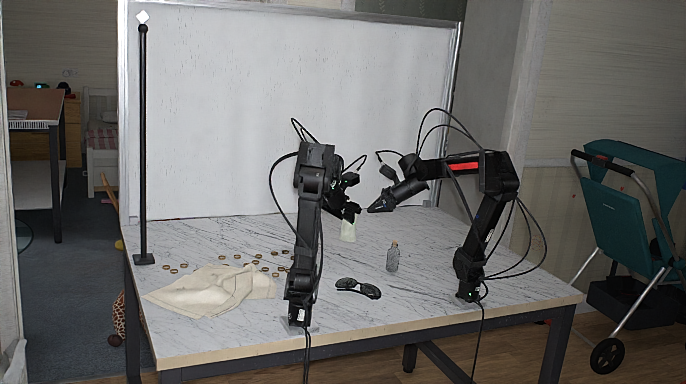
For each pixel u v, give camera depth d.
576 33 2.959
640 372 3.005
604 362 2.932
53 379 2.522
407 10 6.973
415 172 1.813
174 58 2.027
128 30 1.941
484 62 3.398
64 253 3.730
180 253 1.909
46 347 2.742
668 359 3.151
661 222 2.760
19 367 1.836
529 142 3.048
